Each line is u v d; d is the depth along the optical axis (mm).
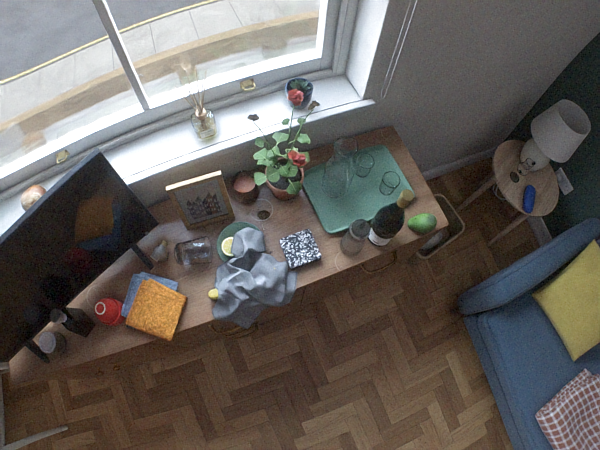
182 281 1075
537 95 1582
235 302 1034
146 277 1051
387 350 1781
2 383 1591
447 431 1622
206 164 1118
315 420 1646
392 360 1763
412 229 1142
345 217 1162
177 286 1069
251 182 1139
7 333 804
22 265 698
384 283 1907
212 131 1018
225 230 1122
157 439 1565
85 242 851
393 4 760
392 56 958
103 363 1130
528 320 1413
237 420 1632
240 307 1044
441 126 1526
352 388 1709
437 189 2119
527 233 2040
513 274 1329
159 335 986
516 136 1934
